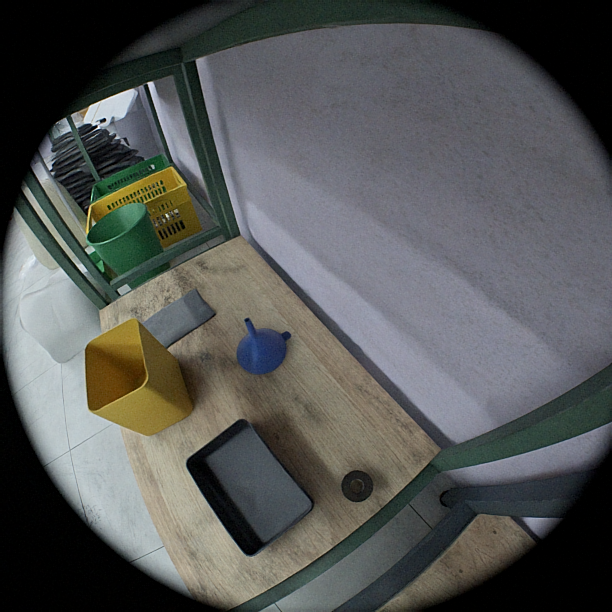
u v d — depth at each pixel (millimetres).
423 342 381
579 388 150
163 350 488
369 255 385
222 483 395
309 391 511
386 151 256
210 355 565
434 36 141
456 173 206
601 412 120
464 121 172
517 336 233
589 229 133
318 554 323
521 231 183
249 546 320
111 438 601
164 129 1465
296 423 470
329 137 314
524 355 234
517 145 149
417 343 395
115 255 777
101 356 424
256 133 467
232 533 315
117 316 643
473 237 227
